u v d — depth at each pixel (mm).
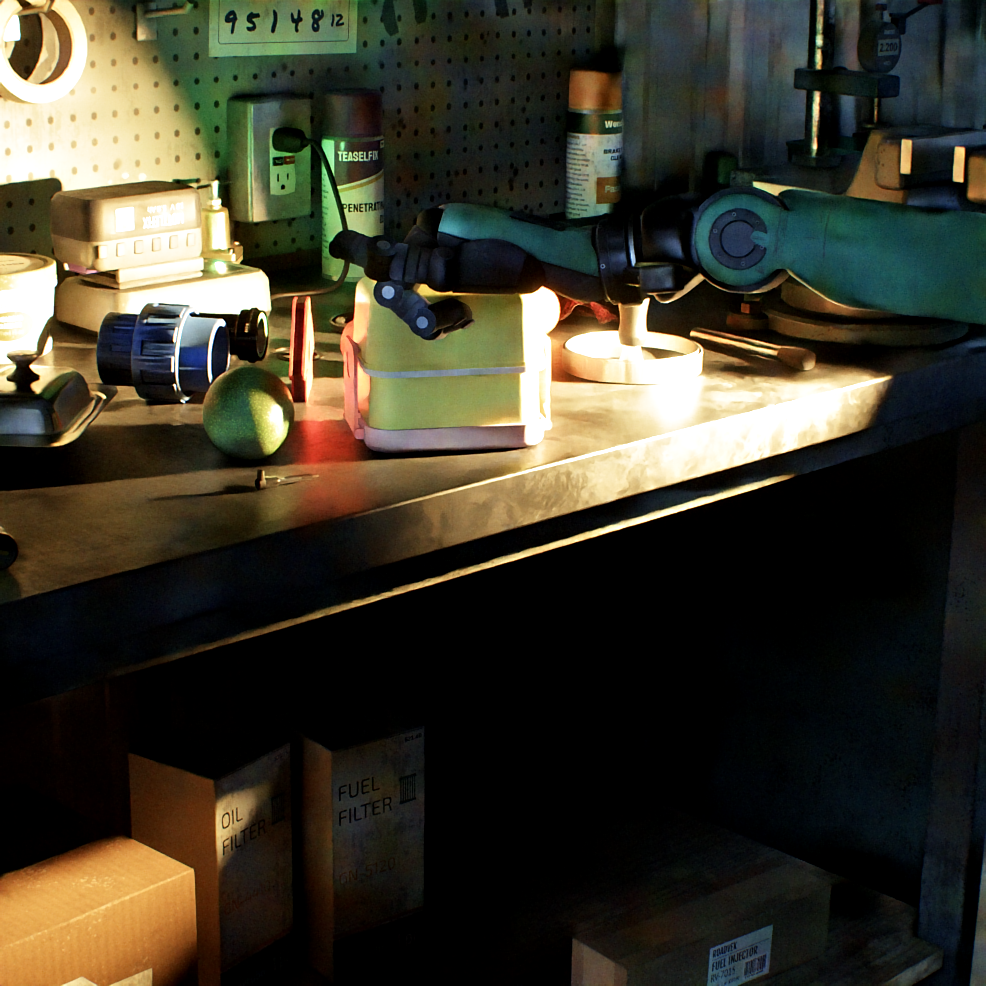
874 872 2612
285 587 1460
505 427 1643
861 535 2533
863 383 1882
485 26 2461
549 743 2754
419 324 1493
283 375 1877
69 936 1884
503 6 2474
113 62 2122
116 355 1754
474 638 2748
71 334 2026
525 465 1612
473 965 2301
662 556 2777
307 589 1549
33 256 1966
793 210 1435
